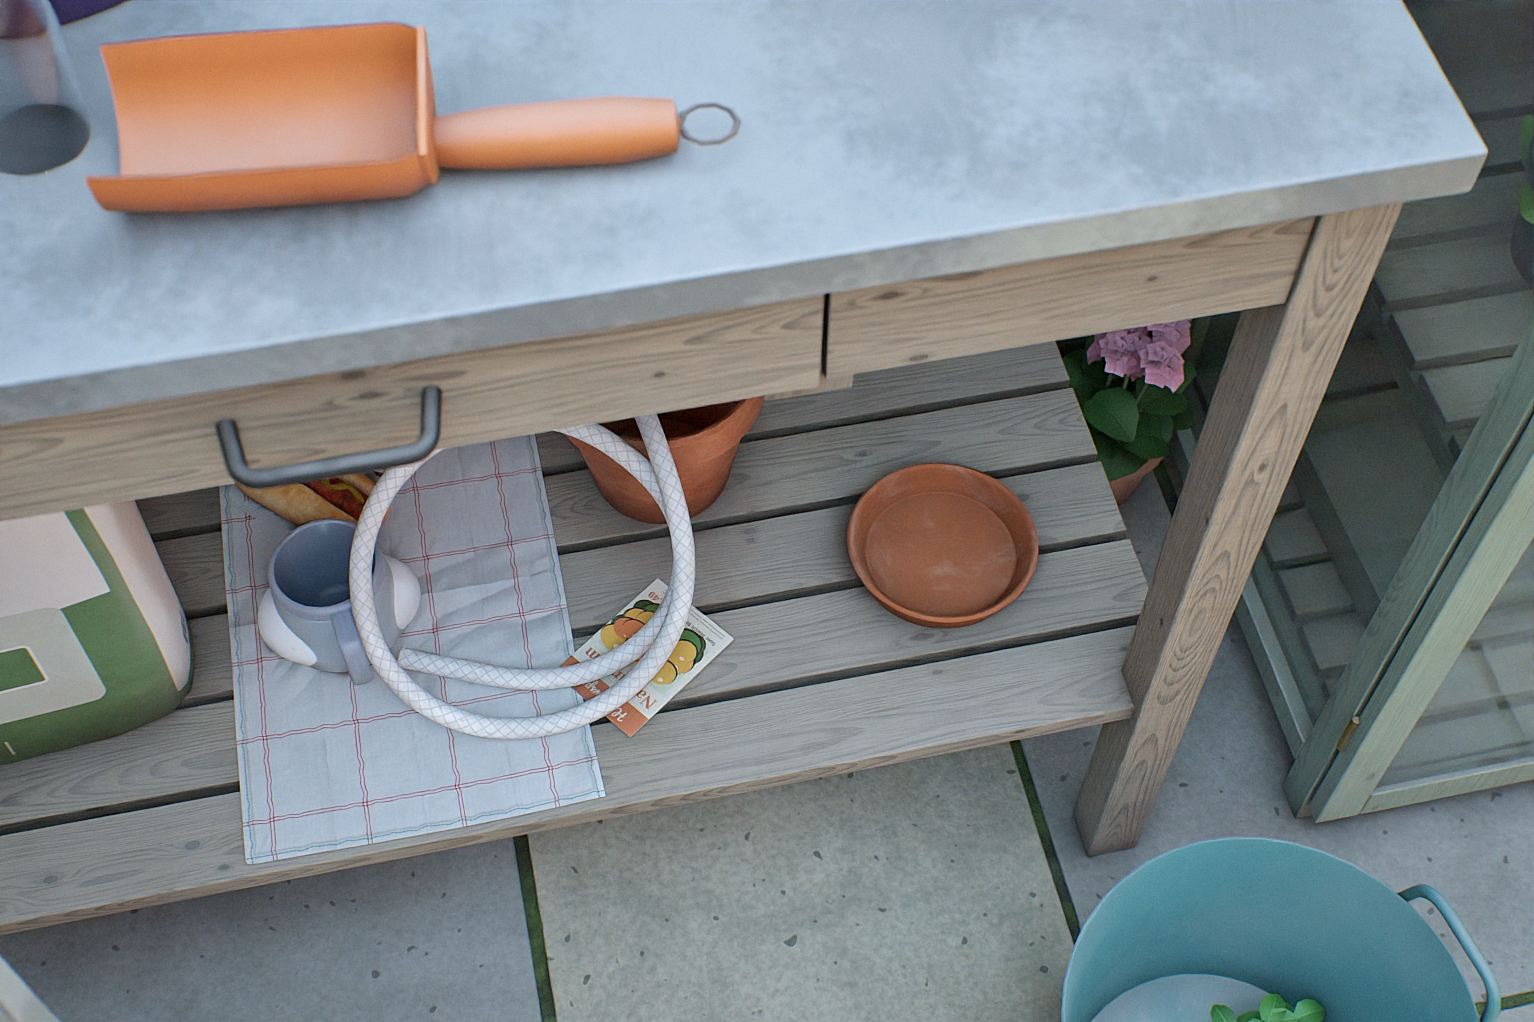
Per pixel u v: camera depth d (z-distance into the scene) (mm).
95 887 1376
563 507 1560
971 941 1640
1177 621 1340
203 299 881
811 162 933
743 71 967
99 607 1305
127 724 1432
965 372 1641
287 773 1426
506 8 989
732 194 921
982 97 959
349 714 1454
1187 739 1749
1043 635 1507
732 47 976
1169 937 1565
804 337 982
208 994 1606
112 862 1387
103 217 908
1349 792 1620
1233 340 1142
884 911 1654
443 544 1538
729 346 975
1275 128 950
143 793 1417
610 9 990
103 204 869
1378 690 1489
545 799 1418
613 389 984
